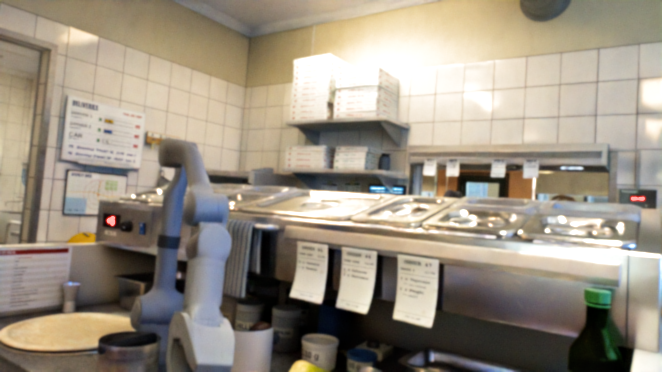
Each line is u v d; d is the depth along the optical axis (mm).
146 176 3593
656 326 674
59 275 1396
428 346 1157
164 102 3707
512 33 3094
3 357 990
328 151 3485
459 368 1055
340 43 3868
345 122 3350
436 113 3336
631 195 2585
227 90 4245
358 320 1344
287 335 1156
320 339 1120
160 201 1367
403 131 3468
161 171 3657
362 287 926
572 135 2834
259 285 1381
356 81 3306
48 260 1369
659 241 742
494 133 3096
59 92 3056
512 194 9997
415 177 3404
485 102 3148
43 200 2992
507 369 1053
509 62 3084
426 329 1229
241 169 4363
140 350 848
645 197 2549
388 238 910
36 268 1343
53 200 3042
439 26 3390
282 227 1076
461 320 1181
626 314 696
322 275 986
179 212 1060
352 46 3798
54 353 1021
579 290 732
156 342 929
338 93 3386
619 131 2700
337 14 3878
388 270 917
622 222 831
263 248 1102
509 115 3052
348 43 3823
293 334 1164
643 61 2666
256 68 4382
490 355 1134
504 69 3098
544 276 750
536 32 3010
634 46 2697
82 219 3200
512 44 3088
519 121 3014
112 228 1449
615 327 701
